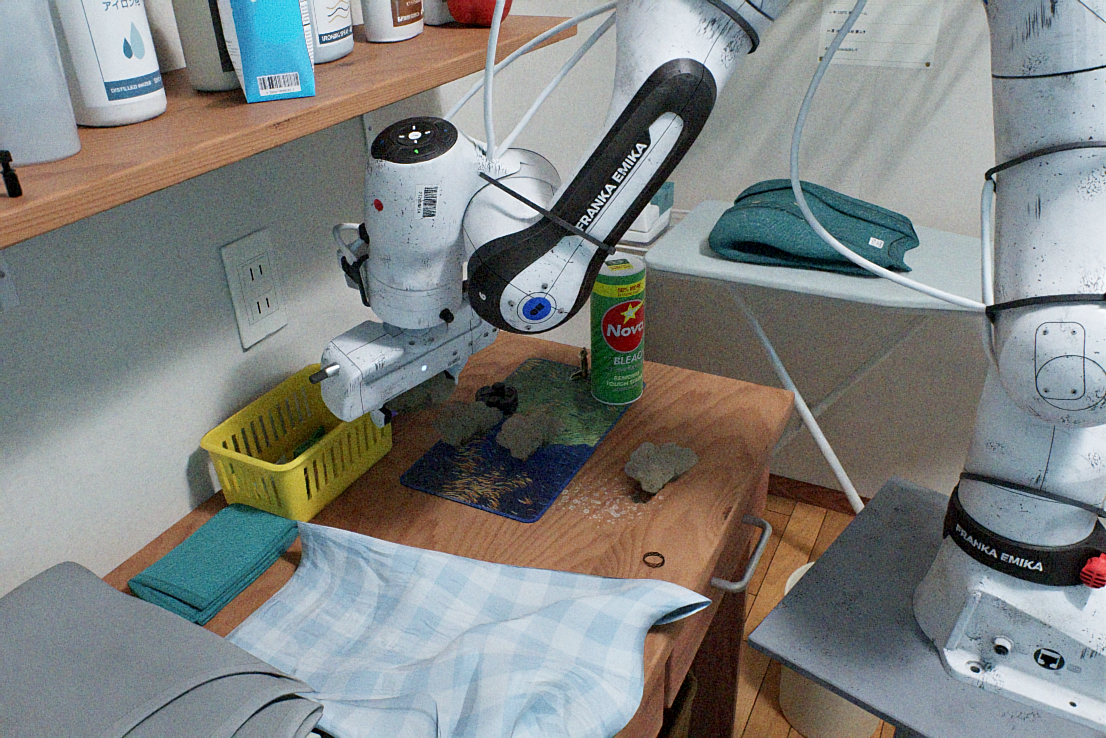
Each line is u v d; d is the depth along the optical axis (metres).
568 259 0.685
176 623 0.691
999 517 0.753
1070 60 0.581
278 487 0.890
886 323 1.897
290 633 0.793
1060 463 0.711
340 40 0.831
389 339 0.837
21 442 0.769
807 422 1.735
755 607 1.896
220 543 0.881
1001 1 0.596
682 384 1.155
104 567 0.875
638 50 0.637
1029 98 0.608
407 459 1.028
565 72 0.732
